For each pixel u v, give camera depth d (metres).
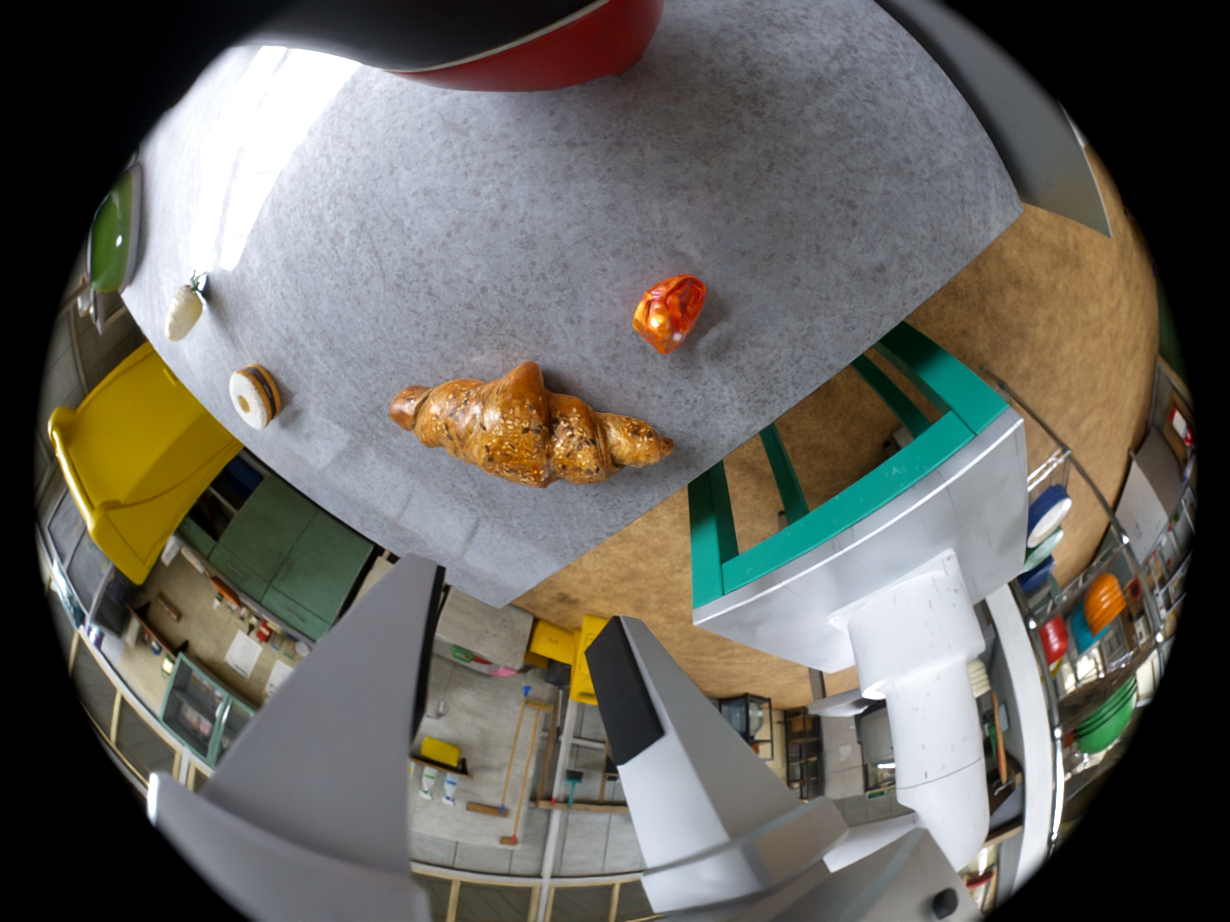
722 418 0.196
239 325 0.164
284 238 0.125
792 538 0.254
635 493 0.242
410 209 0.126
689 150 0.106
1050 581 0.833
